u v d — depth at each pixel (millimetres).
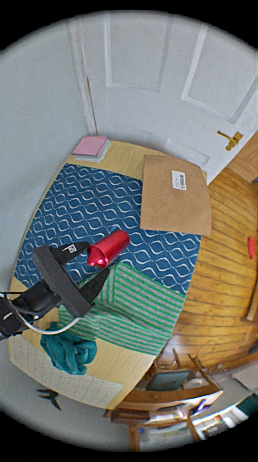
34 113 236
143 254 443
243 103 179
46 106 259
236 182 1524
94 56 158
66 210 475
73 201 485
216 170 625
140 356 340
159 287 412
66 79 220
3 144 201
